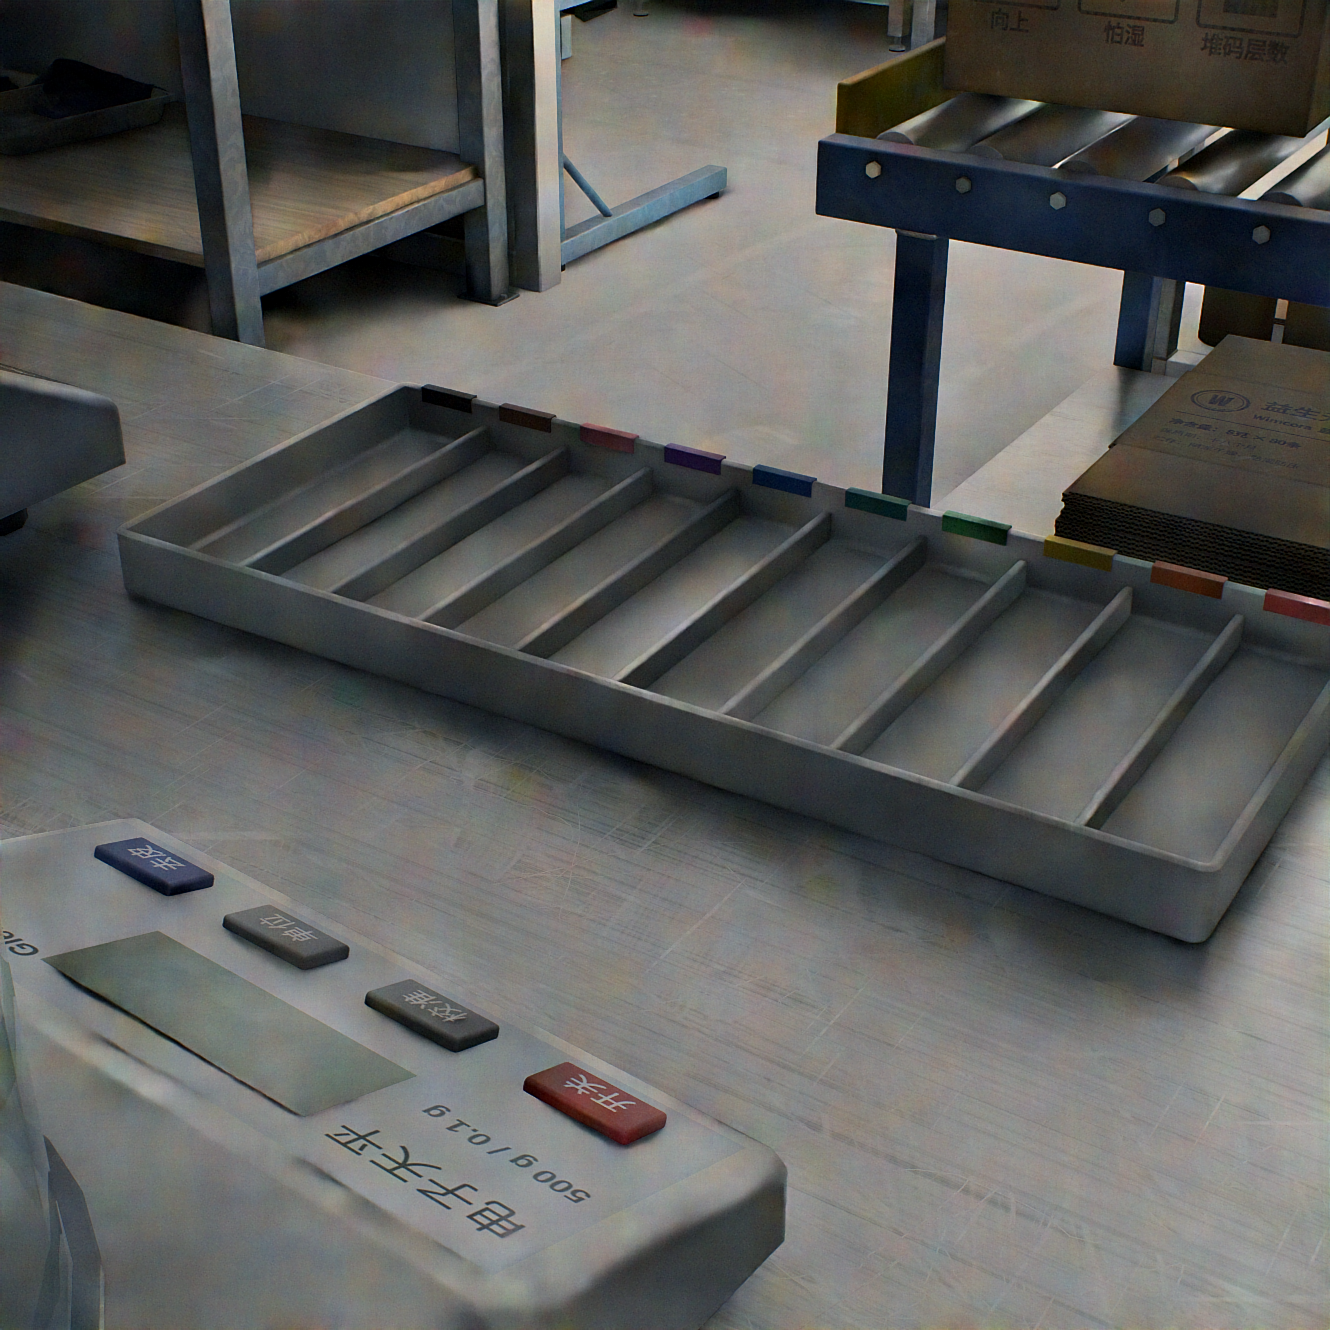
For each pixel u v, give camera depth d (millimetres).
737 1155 359
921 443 1845
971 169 1702
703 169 3693
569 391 2893
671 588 613
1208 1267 382
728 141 4044
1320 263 1578
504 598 608
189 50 2568
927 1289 377
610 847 501
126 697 565
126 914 404
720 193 3735
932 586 615
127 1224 312
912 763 527
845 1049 435
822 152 1772
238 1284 301
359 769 532
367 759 536
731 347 3046
